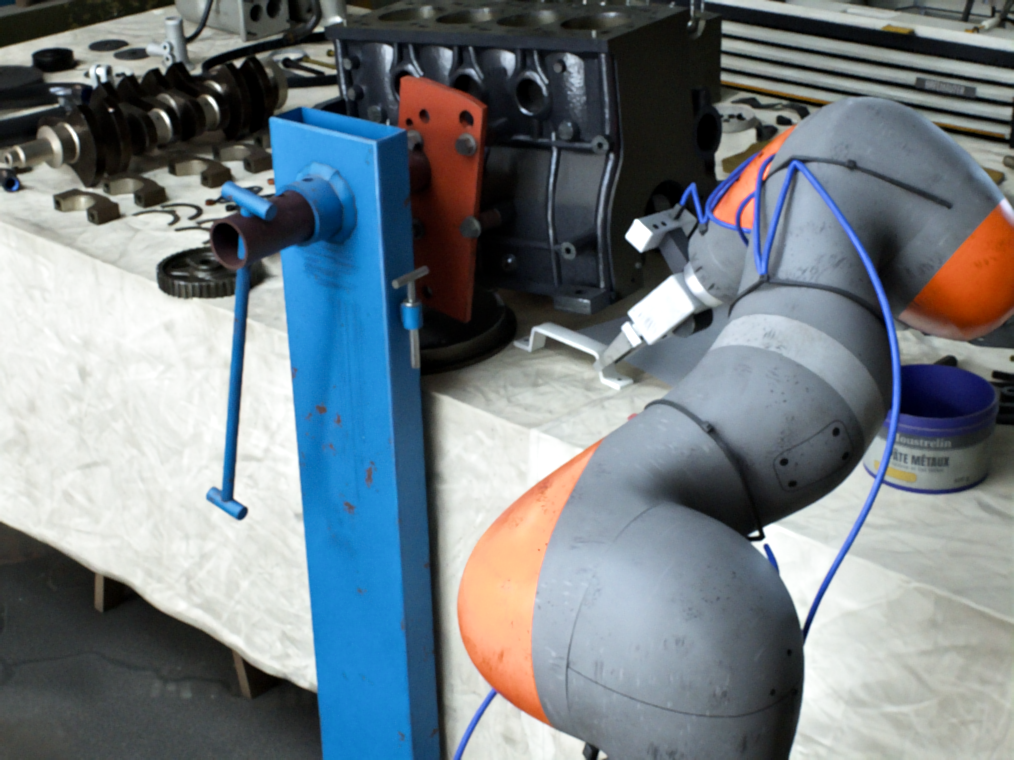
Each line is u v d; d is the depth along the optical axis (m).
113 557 2.669
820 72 3.620
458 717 2.217
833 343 1.334
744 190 1.848
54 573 3.260
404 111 2.025
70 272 2.498
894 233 1.413
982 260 1.426
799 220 1.392
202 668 2.982
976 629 1.650
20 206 2.645
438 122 2.000
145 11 3.929
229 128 2.866
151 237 2.520
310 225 1.900
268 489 2.334
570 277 2.038
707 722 1.194
